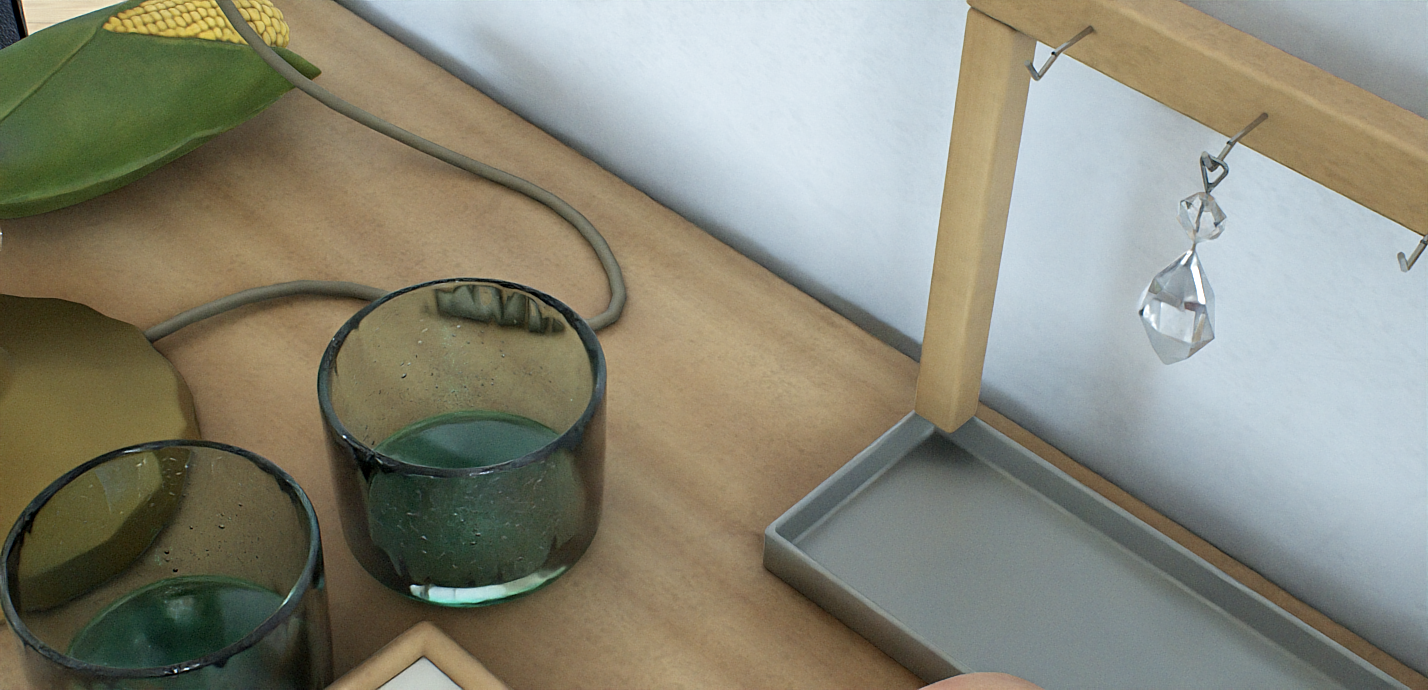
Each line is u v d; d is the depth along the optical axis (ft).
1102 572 2.096
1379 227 1.846
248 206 2.484
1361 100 1.638
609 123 2.576
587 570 2.089
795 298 2.397
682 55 2.409
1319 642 1.991
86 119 2.357
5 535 2.010
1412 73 1.743
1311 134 1.652
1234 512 2.154
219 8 2.482
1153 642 2.033
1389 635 2.088
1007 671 2.001
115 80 2.377
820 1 2.201
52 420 2.080
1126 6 1.724
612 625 2.039
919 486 2.174
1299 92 1.645
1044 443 2.241
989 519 2.144
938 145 2.186
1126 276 2.092
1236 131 1.703
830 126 2.291
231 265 2.406
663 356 2.319
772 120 2.354
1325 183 1.667
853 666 2.012
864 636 2.032
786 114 2.332
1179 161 1.968
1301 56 1.812
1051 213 2.121
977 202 1.958
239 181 2.518
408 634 1.889
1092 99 2.005
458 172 2.544
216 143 2.570
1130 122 1.986
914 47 2.138
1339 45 1.779
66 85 2.349
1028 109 2.070
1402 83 1.755
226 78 2.469
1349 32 1.766
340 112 2.516
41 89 2.334
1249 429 2.079
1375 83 1.773
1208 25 1.707
